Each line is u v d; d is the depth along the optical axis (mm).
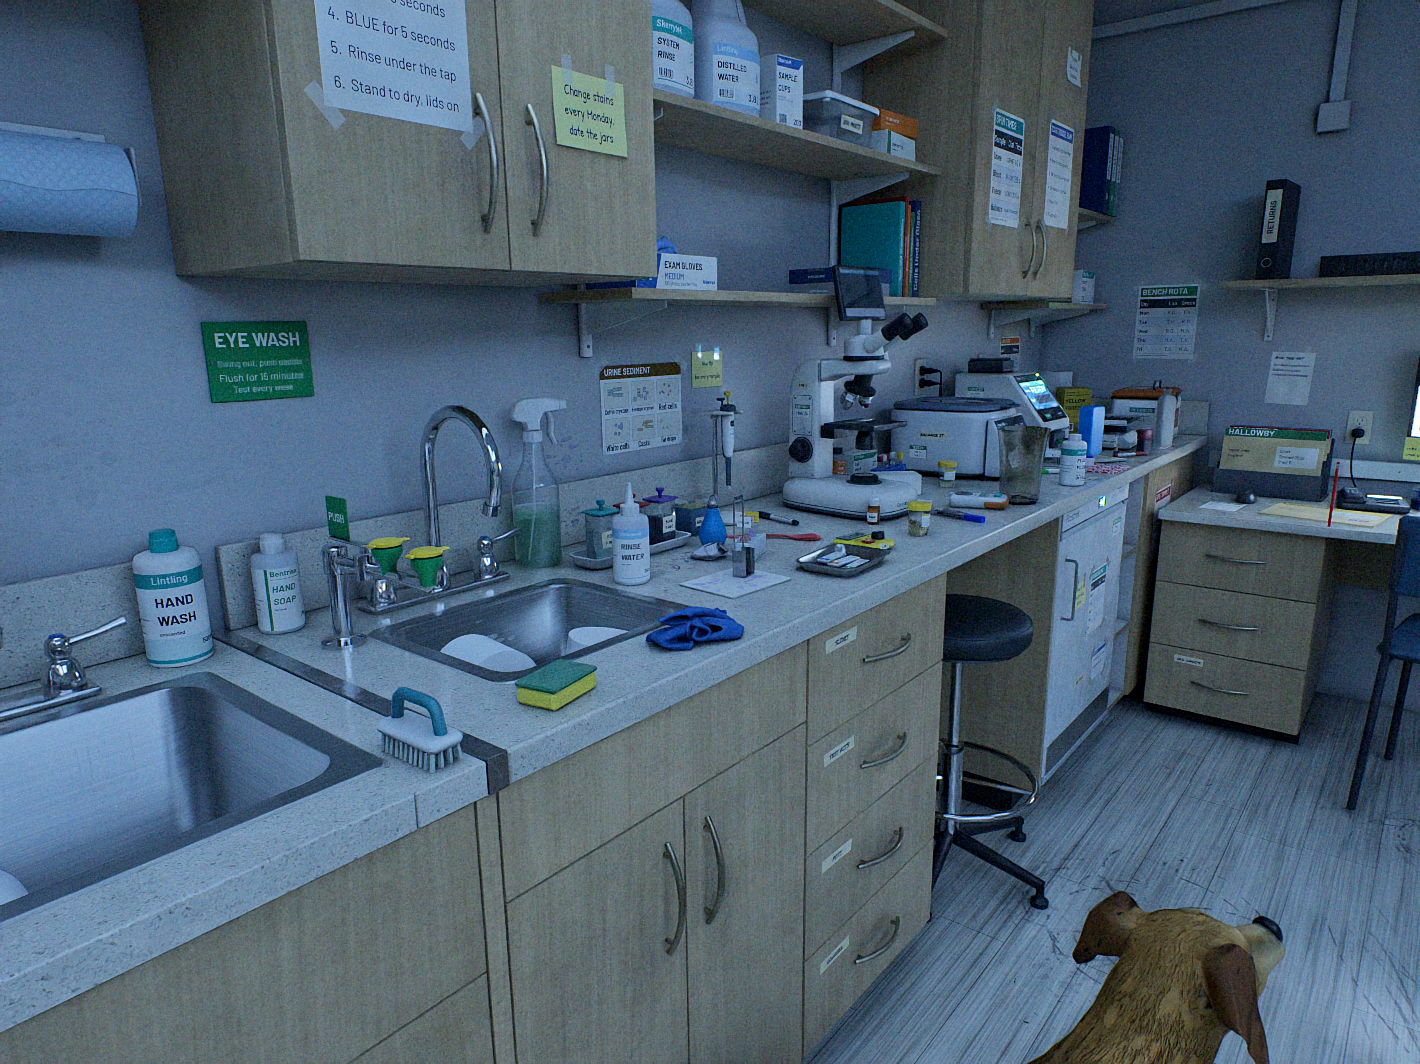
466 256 1173
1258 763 2803
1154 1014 962
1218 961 932
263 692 1086
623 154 1353
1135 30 3292
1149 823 2477
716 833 1242
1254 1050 908
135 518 1214
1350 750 2878
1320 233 3078
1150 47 3291
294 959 796
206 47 1049
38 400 1113
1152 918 1022
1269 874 2240
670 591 1480
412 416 1517
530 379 1699
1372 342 3044
